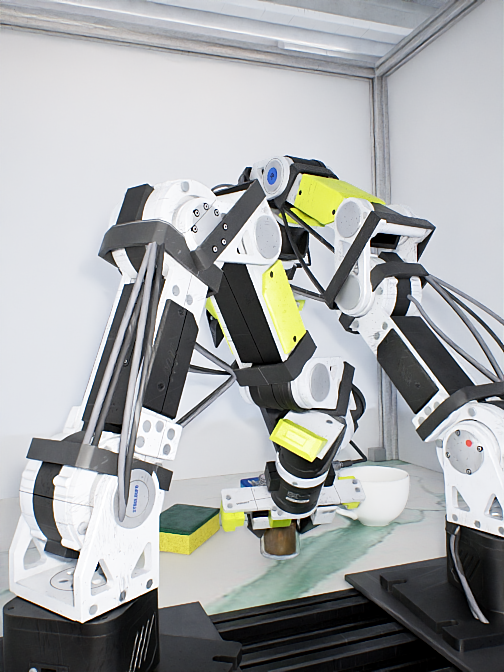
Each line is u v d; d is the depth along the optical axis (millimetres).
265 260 489
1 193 1029
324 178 681
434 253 1131
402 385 554
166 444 396
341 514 800
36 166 1050
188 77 1149
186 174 1144
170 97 1136
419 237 614
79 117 1077
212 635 452
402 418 1245
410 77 1192
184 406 1133
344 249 1259
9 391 1027
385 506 790
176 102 1140
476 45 1011
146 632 382
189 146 1147
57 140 1063
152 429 385
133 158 1109
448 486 503
